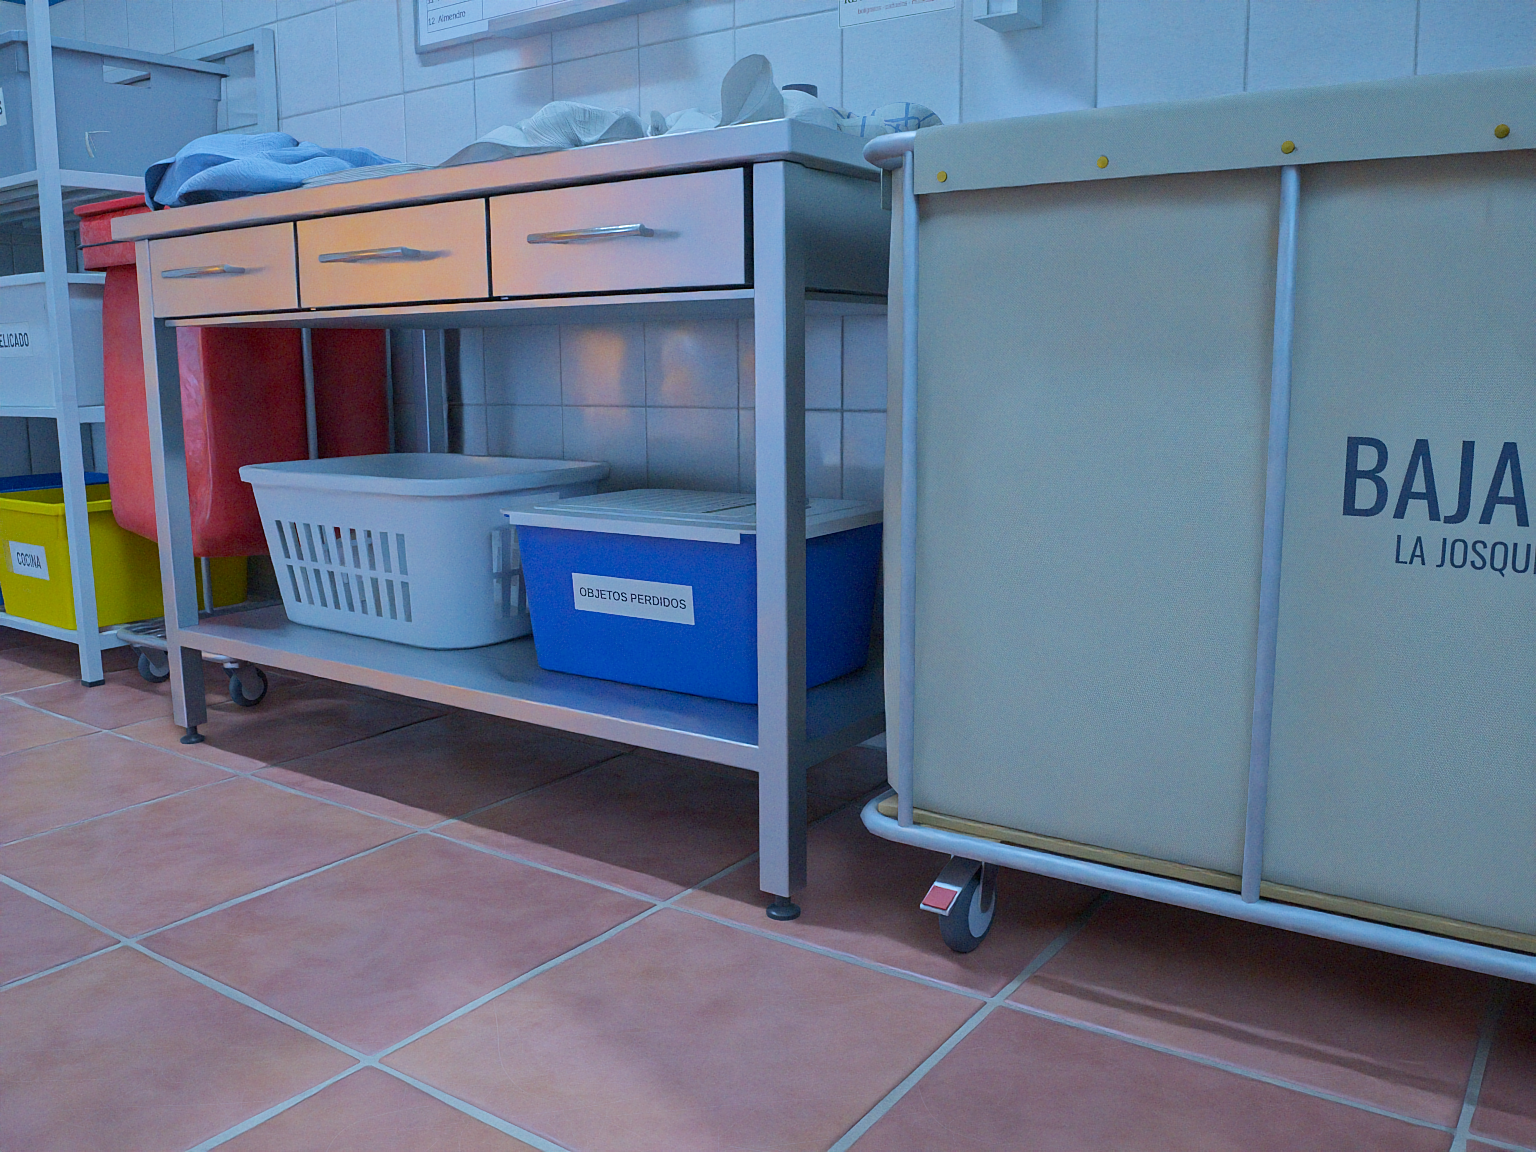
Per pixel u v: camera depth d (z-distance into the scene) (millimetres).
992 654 1272
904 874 1574
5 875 1573
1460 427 1005
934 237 1246
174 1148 1015
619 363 2281
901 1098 1092
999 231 1207
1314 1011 1224
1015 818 1291
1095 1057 1151
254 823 1757
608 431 2319
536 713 1622
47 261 2373
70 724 2245
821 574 1642
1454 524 1017
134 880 1558
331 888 1538
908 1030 1204
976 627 1277
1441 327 1003
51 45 2381
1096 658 1210
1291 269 1045
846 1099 1090
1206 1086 1100
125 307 2375
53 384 2482
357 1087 1109
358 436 2483
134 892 1522
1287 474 1086
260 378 2318
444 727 2224
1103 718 1214
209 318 1945
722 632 1590
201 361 2208
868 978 1308
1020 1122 1053
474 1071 1136
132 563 2628
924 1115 1065
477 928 1429
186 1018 1225
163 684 2531
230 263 1856
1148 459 1154
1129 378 1154
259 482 2035
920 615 1312
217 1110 1070
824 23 1950
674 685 1654
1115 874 1210
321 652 1905
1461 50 1473
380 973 1321
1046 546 1222
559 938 1403
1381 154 986
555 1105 1083
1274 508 1079
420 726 2231
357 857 1638
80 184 2399
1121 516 1175
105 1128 1041
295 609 2098
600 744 2122
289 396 2353
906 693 1314
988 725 1287
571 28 2235
